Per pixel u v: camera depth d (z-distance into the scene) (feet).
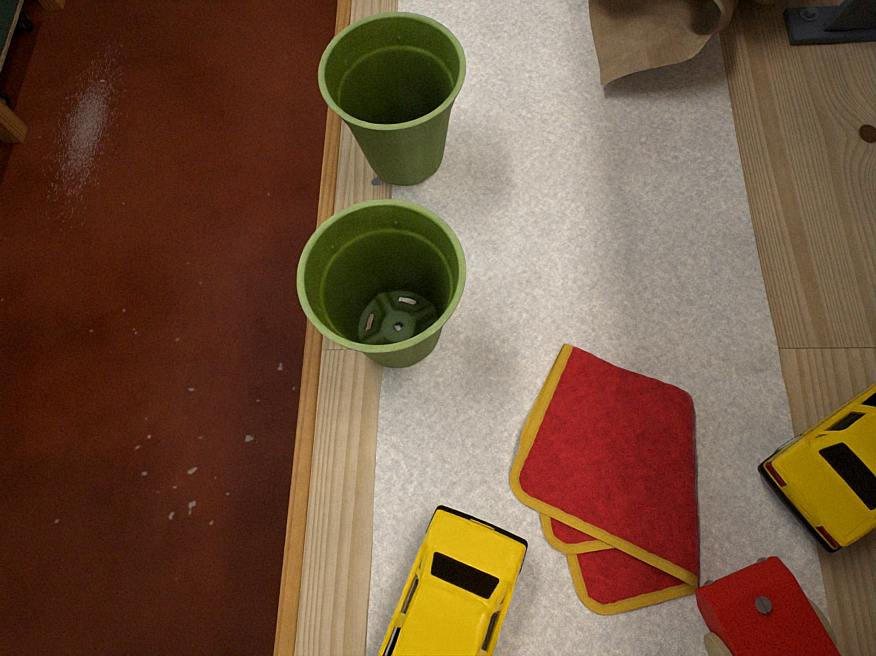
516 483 1.570
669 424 1.557
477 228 1.853
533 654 1.443
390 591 1.509
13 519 4.593
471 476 1.593
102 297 5.214
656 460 1.537
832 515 1.384
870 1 1.917
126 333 5.081
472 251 1.827
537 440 1.580
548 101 2.006
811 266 1.760
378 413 1.680
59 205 5.571
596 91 2.012
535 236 1.835
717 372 1.656
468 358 1.706
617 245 1.809
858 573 1.475
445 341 1.732
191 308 5.129
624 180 1.886
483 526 1.431
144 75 6.062
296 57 6.037
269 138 5.708
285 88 5.907
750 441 1.587
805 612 1.327
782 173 1.873
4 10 5.792
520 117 1.993
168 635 4.249
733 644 1.313
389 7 2.208
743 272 1.755
